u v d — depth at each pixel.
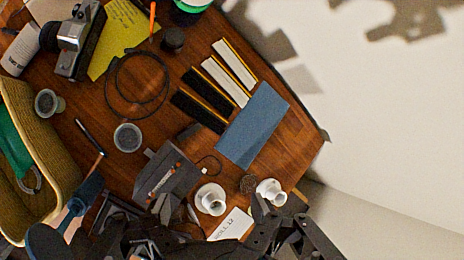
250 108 0.468
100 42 0.319
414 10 0.156
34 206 0.277
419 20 0.160
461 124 0.196
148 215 0.122
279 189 0.518
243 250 0.088
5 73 0.229
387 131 0.368
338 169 0.710
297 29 0.338
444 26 0.135
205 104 0.427
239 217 0.486
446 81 0.182
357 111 0.400
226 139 0.452
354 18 0.237
